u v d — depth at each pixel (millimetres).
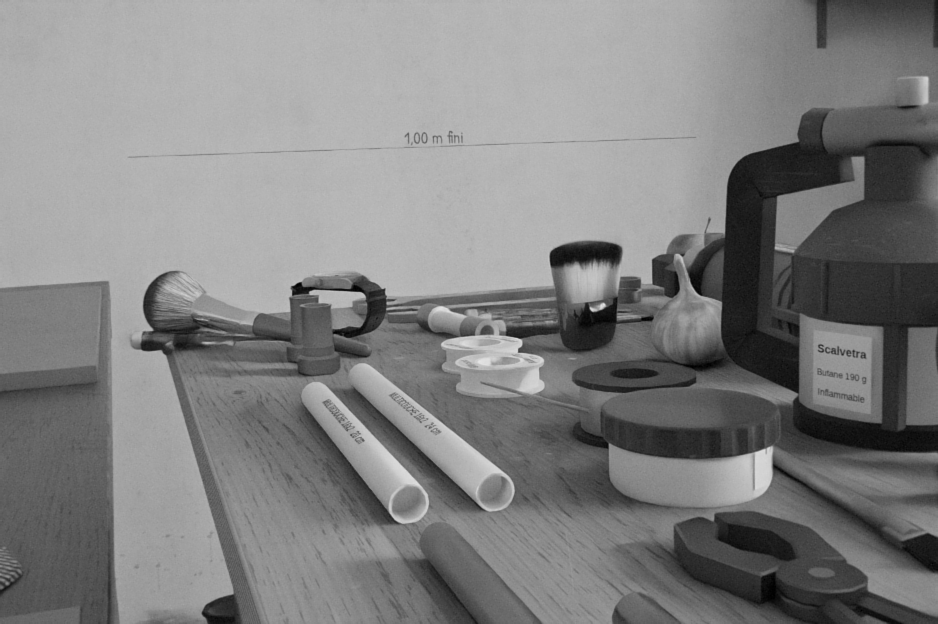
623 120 2364
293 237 2176
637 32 2349
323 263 2200
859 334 494
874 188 512
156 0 2044
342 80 2168
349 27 2160
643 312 907
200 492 2180
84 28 2012
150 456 2141
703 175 2439
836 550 378
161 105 2069
